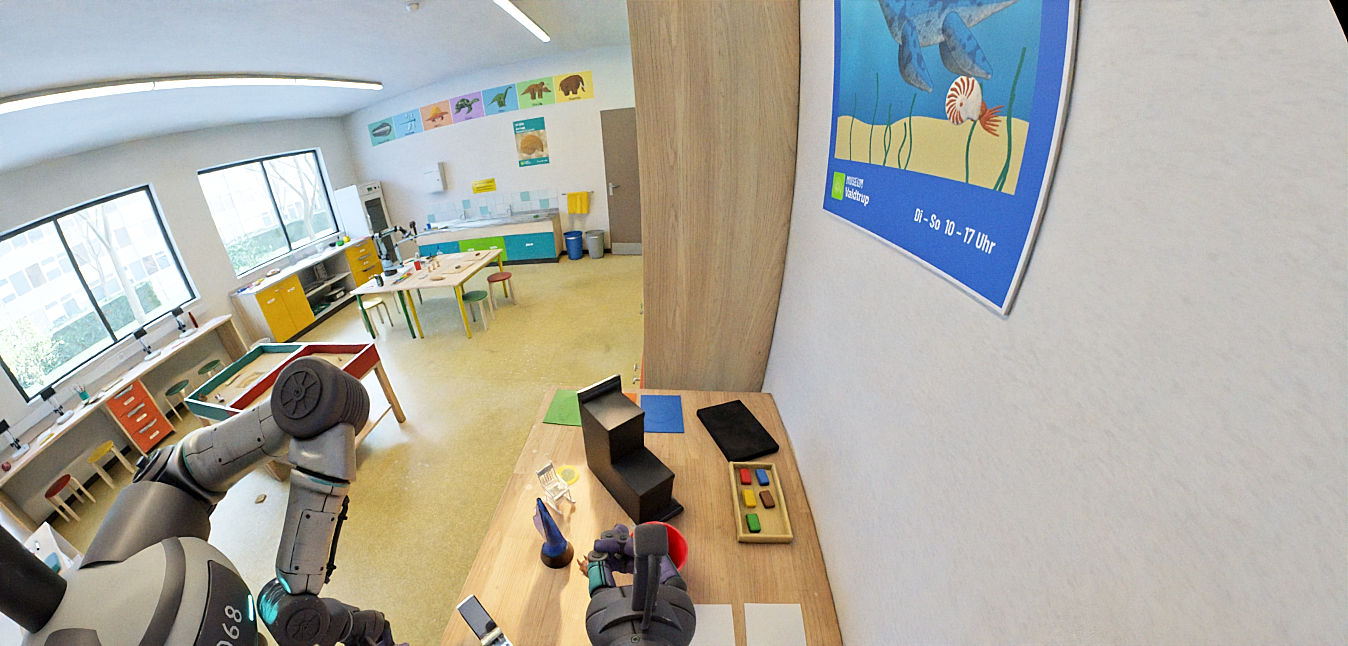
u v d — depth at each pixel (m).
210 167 3.211
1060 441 0.159
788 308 0.873
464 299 3.549
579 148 4.791
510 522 0.754
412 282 3.480
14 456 1.312
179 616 0.174
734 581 0.576
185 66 1.584
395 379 3.079
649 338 1.108
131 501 0.221
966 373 0.279
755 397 0.996
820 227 0.652
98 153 1.915
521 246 5.335
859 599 0.428
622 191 4.850
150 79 1.458
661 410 1.001
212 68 1.815
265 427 0.311
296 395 0.306
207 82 1.893
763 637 0.481
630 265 4.939
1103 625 0.087
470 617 0.544
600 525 0.724
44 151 1.324
